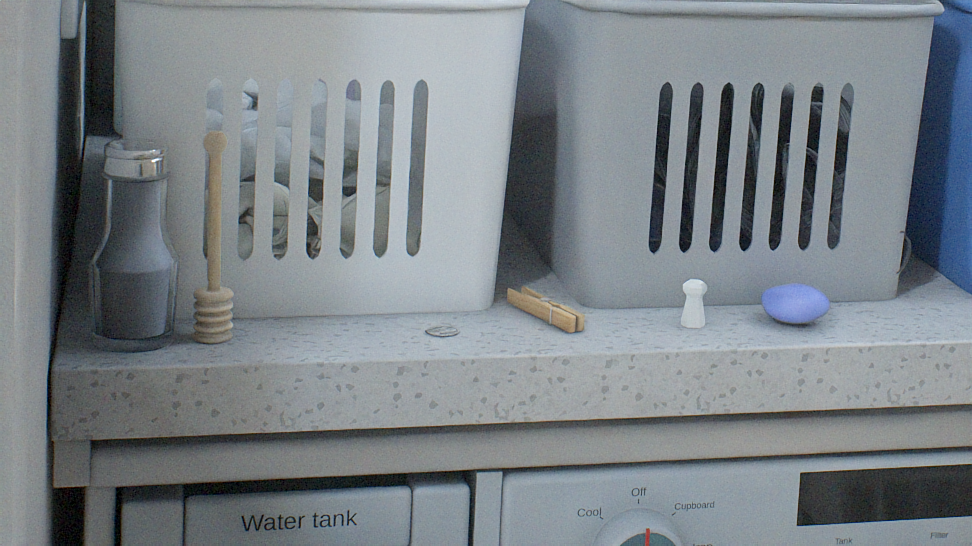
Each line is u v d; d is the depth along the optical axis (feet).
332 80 3.343
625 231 3.543
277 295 3.398
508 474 3.471
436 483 3.445
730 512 3.582
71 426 3.099
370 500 3.392
